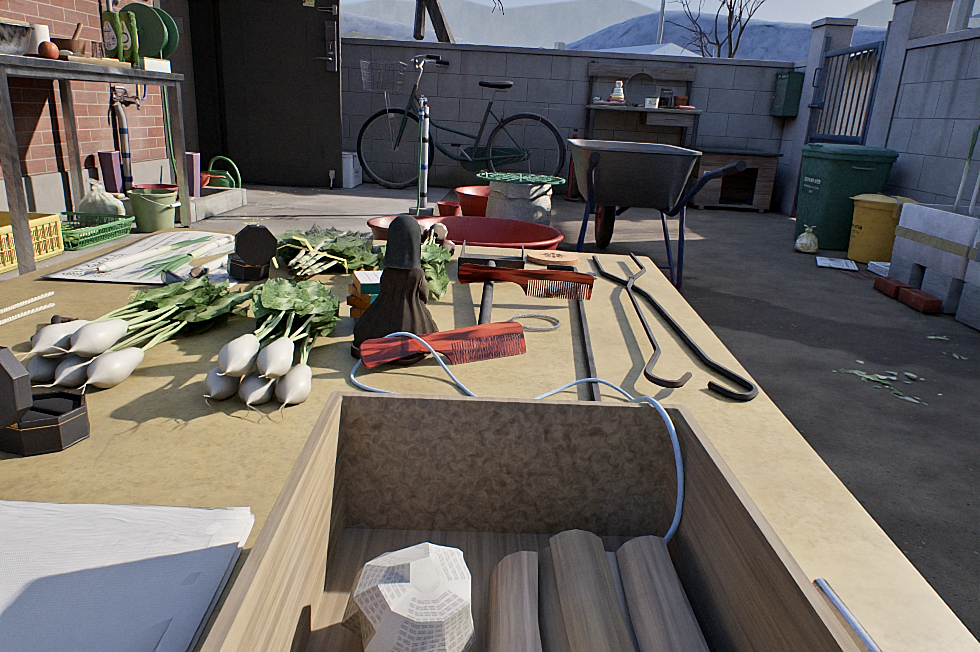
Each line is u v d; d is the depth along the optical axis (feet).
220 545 1.360
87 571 1.261
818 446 5.123
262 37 17.278
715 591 1.122
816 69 16.966
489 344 2.528
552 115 19.484
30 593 1.197
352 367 2.368
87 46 12.174
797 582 0.864
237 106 17.791
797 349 7.305
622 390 2.245
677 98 18.578
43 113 11.169
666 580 1.145
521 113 18.421
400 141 19.879
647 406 1.369
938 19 13.066
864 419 5.612
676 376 2.457
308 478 1.074
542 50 18.937
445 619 1.029
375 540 1.393
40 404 1.783
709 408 2.197
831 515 1.626
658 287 3.750
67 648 1.088
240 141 18.060
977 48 11.196
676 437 1.300
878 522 4.170
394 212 15.026
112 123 13.061
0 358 1.566
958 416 5.795
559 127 19.575
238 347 1.988
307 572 1.096
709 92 19.122
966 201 11.224
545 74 19.159
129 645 1.100
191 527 1.416
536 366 2.476
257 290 2.674
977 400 6.177
